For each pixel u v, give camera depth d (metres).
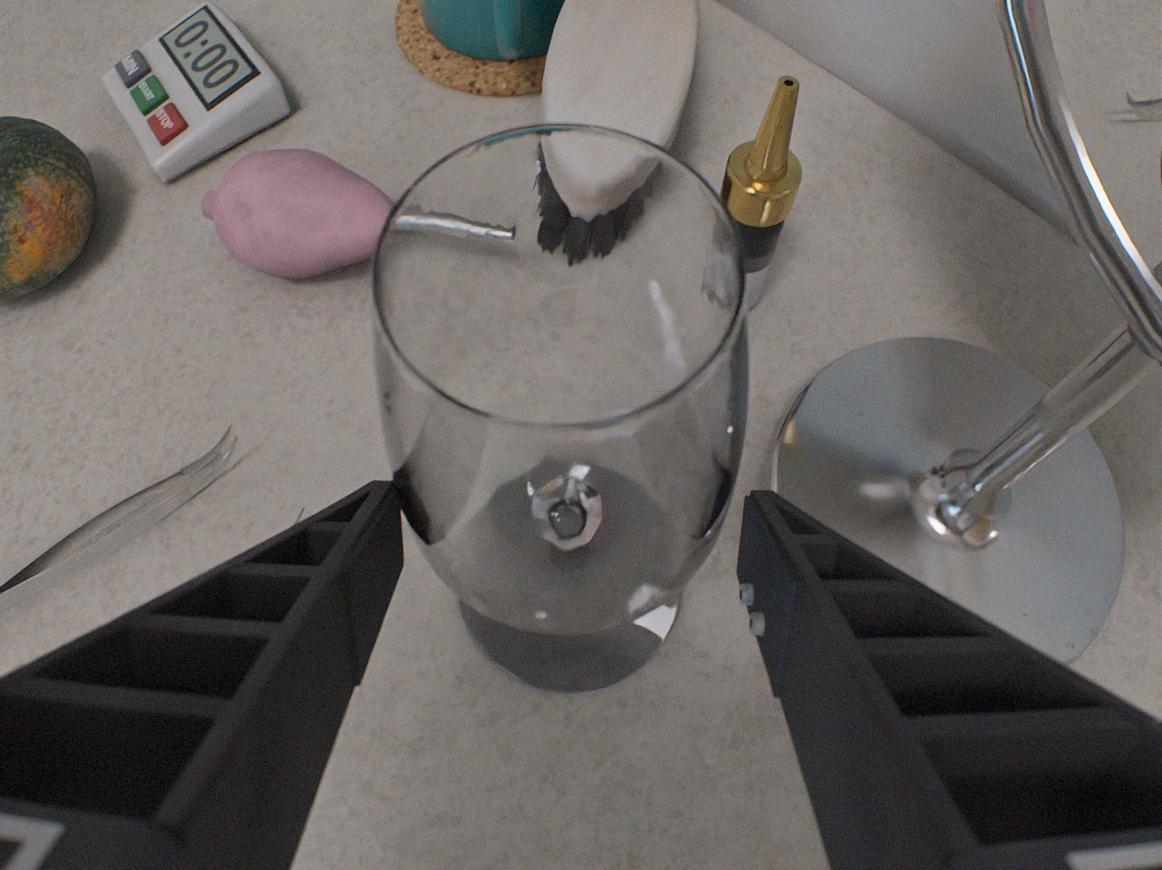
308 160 0.252
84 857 0.056
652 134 0.247
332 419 0.259
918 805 0.066
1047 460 0.236
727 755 0.216
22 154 0.249
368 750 0.218
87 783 0.079
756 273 0.248
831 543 0.119
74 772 0.079
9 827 0.057
